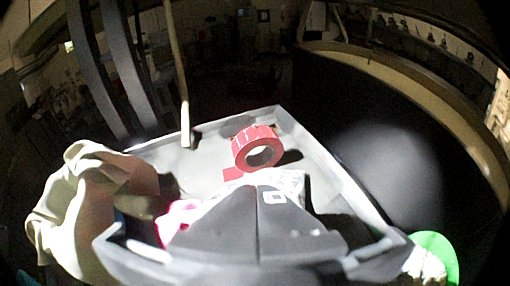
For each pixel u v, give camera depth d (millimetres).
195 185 334
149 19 2868
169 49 3644
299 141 407
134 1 448
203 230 66
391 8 714
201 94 2717
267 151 345
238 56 3511
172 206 269
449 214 238
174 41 430
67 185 185
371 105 748
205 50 4054
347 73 846
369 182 887
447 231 216
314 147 366
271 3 3633
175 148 431
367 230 208
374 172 831
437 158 362
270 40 4466
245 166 320
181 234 53
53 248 54
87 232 122
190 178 349
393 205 671
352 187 266
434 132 371
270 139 289
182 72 494
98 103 329
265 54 4738
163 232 208
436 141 364
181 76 494
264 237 54
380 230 188
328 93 1095
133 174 293
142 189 291
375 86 675
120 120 394
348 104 934
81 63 237
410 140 528
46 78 1914
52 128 808
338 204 264
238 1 2576
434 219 336
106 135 2113
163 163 390
